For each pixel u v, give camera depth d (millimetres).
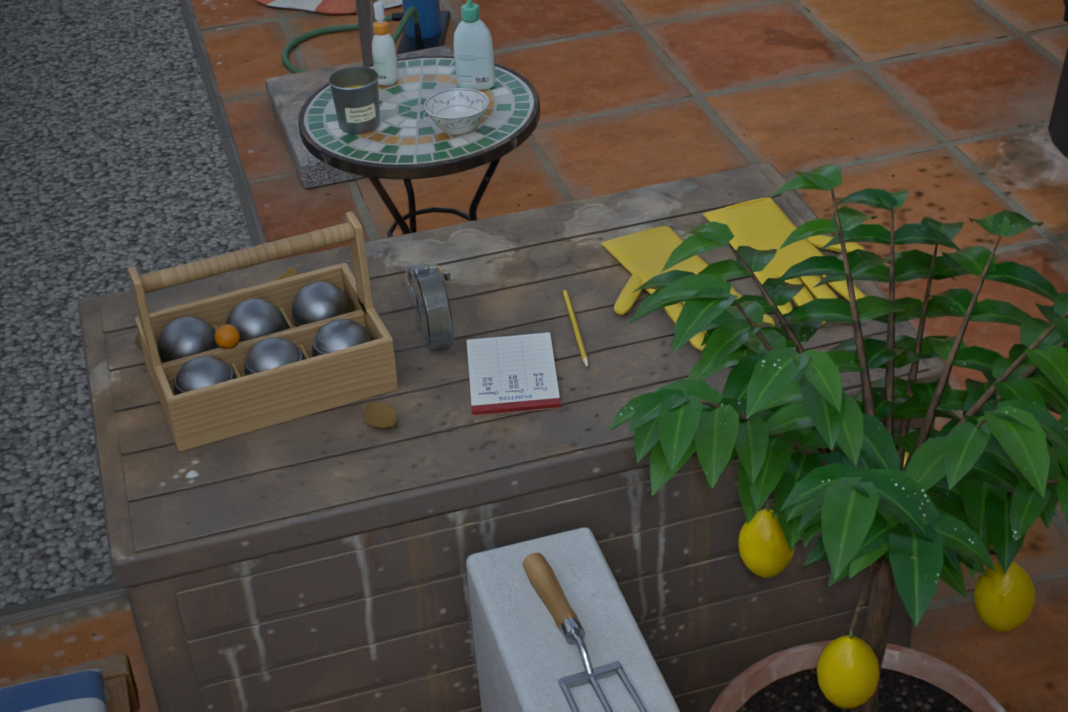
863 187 3443
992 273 1562
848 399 1412
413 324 2099
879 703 1907
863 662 1513
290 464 1886
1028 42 3950
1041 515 1418
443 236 2269
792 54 3967
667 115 3751
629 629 1751
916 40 3989
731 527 2008
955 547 1308
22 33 4313
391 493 1837
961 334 1572
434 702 2031
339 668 1953
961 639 2393
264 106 3902
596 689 1675
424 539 1879
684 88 3855
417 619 1945
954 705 1900
